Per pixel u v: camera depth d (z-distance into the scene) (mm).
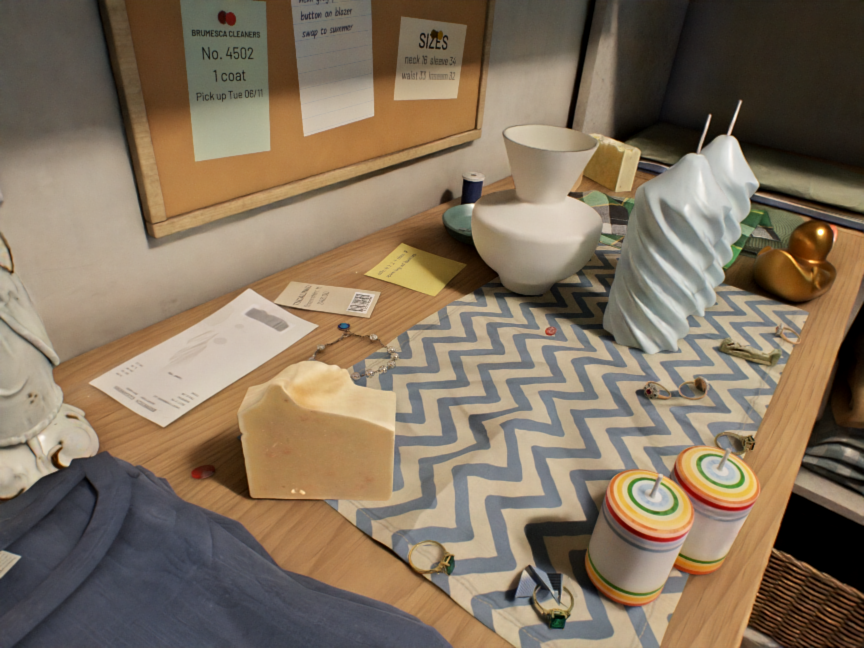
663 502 271
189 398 396
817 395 450
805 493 931
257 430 302
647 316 461
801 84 1037
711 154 475
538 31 767
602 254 638
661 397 425
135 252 440
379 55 548
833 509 913
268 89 467
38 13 337
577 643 273
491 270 590
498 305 531
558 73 852
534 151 463
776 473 377
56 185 379
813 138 1058
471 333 489
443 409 405
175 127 419
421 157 672
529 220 491
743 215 493
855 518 898
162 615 249
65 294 411
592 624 281
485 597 290
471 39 648
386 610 259
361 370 436
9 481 309
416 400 409
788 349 500
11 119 346
